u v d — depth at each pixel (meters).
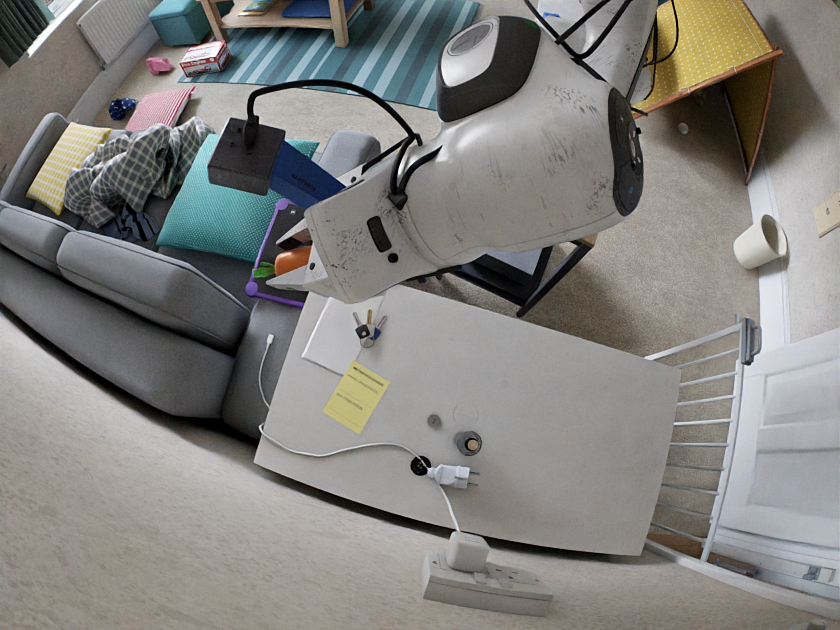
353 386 0.669
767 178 1.555
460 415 0.660
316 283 0.302
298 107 1.783
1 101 1.005
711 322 1.516
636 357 0.690
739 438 1.272
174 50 1.989
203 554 0.276
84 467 0.303
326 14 1.822
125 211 1.101
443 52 0.229
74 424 0.398
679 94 1.444
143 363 0.659
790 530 0.764
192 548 0.277
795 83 1.188
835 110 0.896
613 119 0.157
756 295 1.562
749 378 1.322
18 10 0.745
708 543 0.603
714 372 1.452
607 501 0.616
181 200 1.012
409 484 0.627
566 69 0.185
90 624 0.111
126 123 1.802
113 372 0.652
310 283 0.306
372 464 0.635
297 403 0.660
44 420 0.339
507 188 0.189
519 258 1.302
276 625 0.214
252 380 0.835
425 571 0.386
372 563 0.410
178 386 0.659
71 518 0.201
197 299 0.690
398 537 0.548
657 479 0.625
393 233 0.237
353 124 1.748
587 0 0.267
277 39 1.952
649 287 1.554
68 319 0.677
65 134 1.165
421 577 0.396
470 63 0.204
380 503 0.617
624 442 0.646
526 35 0.196
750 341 0.695
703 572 0.505
